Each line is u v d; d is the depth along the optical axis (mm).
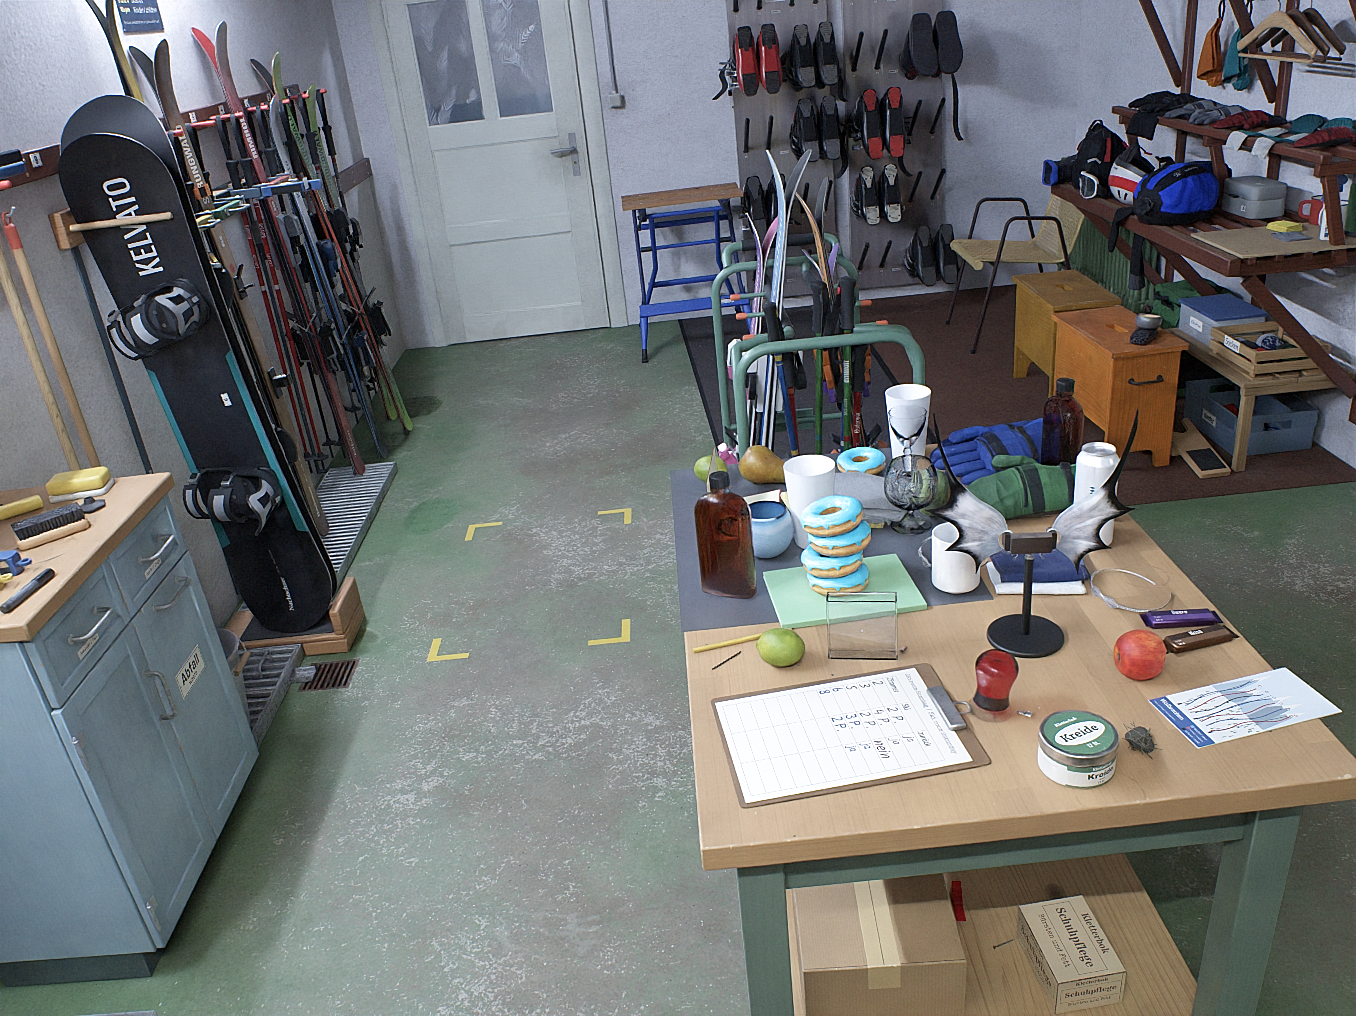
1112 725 1274
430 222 5704
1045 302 4086
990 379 4643
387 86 5409
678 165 5649
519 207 5695
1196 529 3288
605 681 2881
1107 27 5083
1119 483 3617
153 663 2137
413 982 2030
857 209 5580
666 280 5720
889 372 4850
